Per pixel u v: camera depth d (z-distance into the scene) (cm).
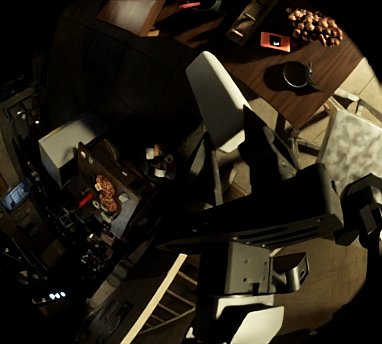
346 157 38.3
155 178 149.6
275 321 7.2
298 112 38.7
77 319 293.4
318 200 6.3
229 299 8.6
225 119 17.2
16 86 273.0
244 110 14.5
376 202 31.2
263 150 9.4
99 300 403.1
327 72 29.3
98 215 201.4
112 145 168.8
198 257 177.4
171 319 206.0
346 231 43.9
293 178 8.1
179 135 131.8
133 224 145.2
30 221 472.3
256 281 10.1
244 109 14.6
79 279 730.9
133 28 30.6
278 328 7.0
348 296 56.6
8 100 188.9
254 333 6.6
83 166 146.1
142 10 27.1
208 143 18.7
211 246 11.2
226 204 11.4
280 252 156.0
